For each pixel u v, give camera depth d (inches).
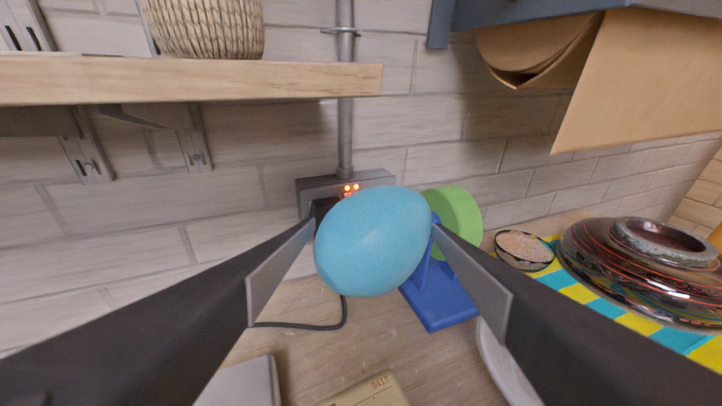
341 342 13.91
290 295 16.67
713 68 12.07
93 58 4.05
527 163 21.30
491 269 3.09
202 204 13.41
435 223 5.61
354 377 12.37
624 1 7.36
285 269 3.88
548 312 2.17
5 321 12.59
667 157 29.82
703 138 30.92
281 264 3.69
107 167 10.91
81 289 13.18
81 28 9.13
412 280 16.59
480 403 11.50
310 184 13.85
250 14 6.73
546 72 10.47
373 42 12.79
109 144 10.90
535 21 10.27
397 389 11.92
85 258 12.59
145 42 9.87
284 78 5.10
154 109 6.82
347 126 13.24
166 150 11.74
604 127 11.11
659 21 9.39
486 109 17.22
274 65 4.94
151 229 13.07
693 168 33.92
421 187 18.32
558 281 18.09
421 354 13.41
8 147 9.84
